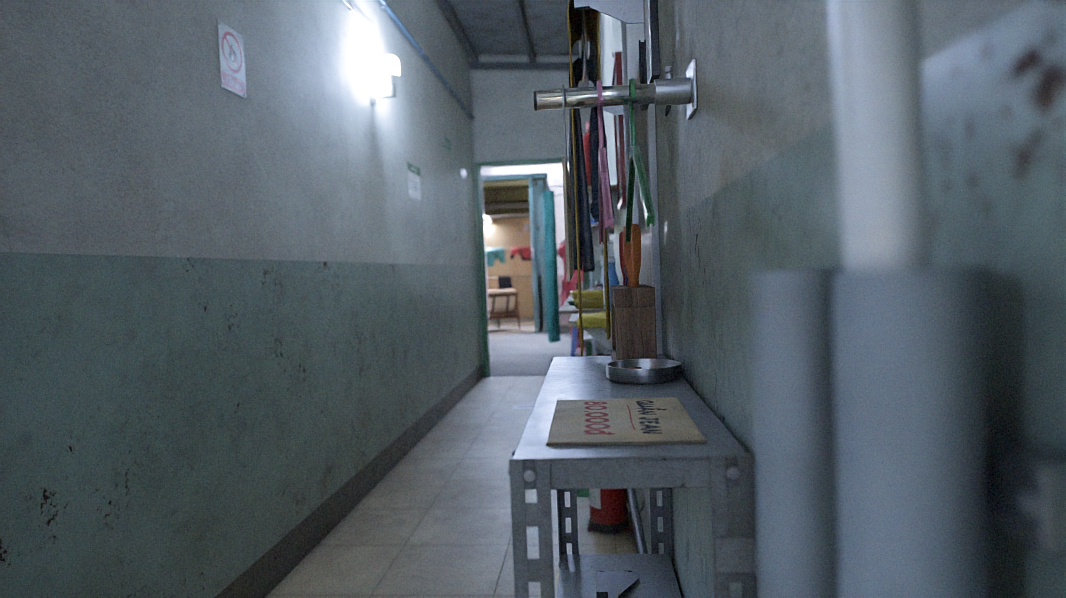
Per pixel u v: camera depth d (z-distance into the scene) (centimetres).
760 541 35.2
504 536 264.4
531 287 1298.5
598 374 105.9
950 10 24.9
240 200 214.7
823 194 39.0
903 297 20.8
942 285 20.5
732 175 63.2
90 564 146.0
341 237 301.2
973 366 20.8
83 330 146.5
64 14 144.4
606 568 123.6
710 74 72.3
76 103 146.8
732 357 66.2
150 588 165.2
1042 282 20.4
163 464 171.9
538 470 59.7
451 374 523.3
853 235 22.3
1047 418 20.4
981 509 21.1
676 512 118.8
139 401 163.7
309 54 273.2
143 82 169.5
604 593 111.3
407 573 234.9
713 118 71.5
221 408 199.5
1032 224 20.8
